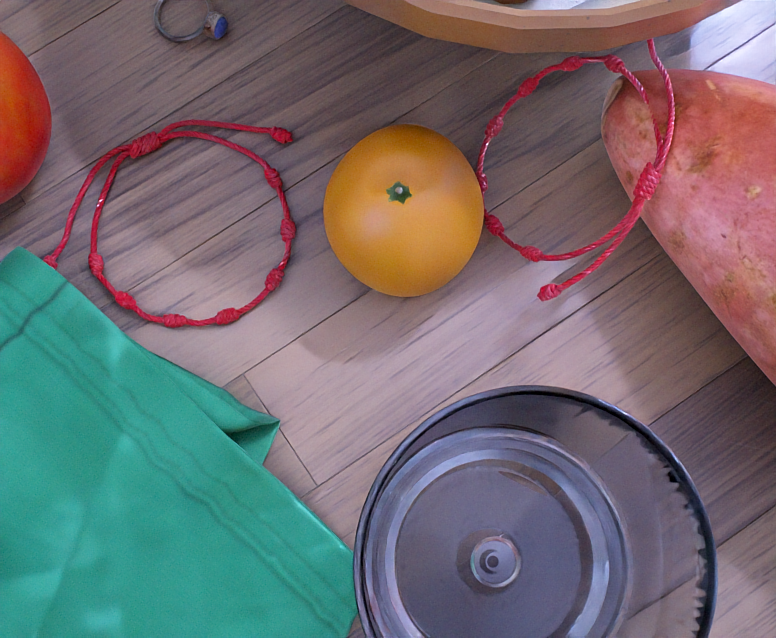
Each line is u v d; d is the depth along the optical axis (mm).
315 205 378
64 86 382
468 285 374
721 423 369
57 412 356
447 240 332
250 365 368
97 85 383
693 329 374
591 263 377
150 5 388
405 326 371
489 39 293
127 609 351
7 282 357
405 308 372
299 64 386
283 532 355
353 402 367
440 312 373
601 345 372
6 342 354
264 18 388
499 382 369
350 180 334
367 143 339
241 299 371
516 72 388
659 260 378
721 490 365
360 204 331
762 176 319
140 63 384
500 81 387
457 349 371
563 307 374
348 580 354
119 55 385
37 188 376
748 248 322
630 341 373
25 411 356
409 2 284
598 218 380
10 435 354
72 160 378
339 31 388
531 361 371
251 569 354
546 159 383
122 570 351
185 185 377
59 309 359
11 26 385
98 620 350
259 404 366
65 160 378
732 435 368
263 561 354
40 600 350
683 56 391
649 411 369
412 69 387
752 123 326
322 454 363
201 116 382
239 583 353
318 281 373
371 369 369
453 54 388
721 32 393
